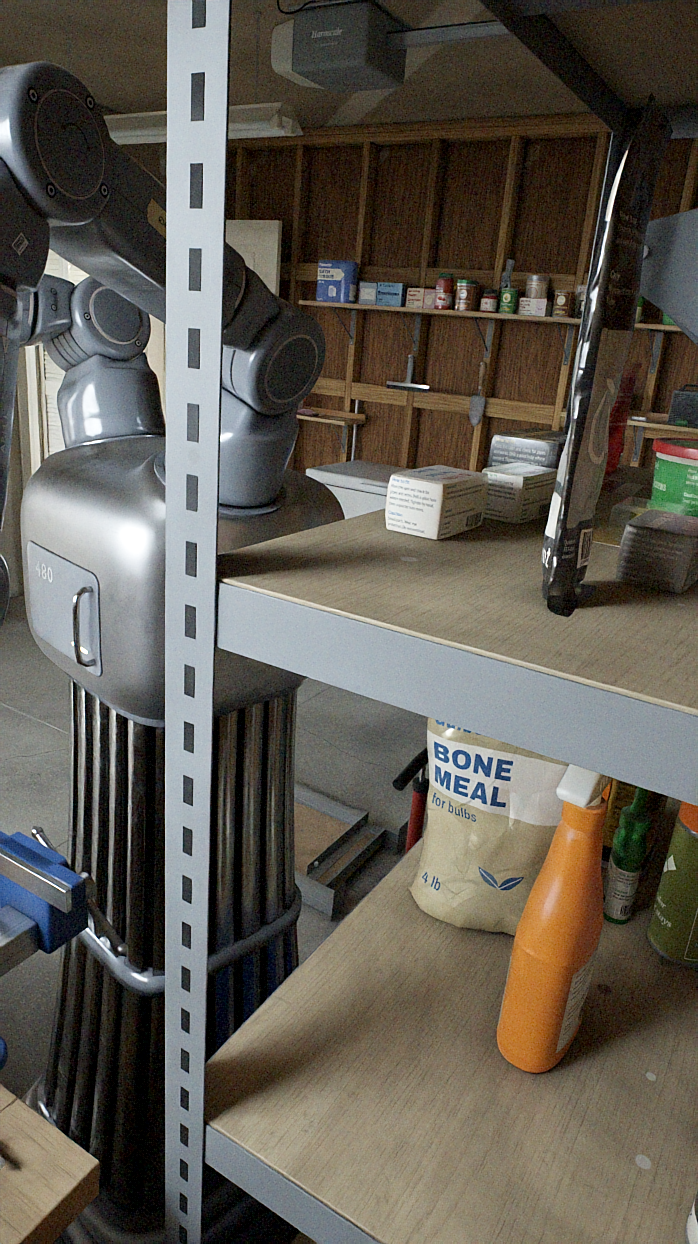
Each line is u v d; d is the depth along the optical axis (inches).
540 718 14.67
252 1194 23.21
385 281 166.22
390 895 33.79
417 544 22.30
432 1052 26.51
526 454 29.29
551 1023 25.12
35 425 232.02
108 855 44.65
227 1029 47.66
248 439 33.56
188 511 17.73
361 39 90.95
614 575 20.88
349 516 155.89
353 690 16.72
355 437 180.15
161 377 188.46
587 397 16.03
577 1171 23.03
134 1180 47.71
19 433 164.63
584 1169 23.10
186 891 21.09
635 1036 27.80
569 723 14.40
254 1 103.21
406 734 127.97
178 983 22.32
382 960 30.24
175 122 15.41
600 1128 24.37
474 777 29.91
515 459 29.57
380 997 28.54
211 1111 23.89
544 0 24.76
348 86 100.30
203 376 16.59
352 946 30.81
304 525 38.95
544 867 25.22
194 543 17.86
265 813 45.70
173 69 15.14
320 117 157.56
